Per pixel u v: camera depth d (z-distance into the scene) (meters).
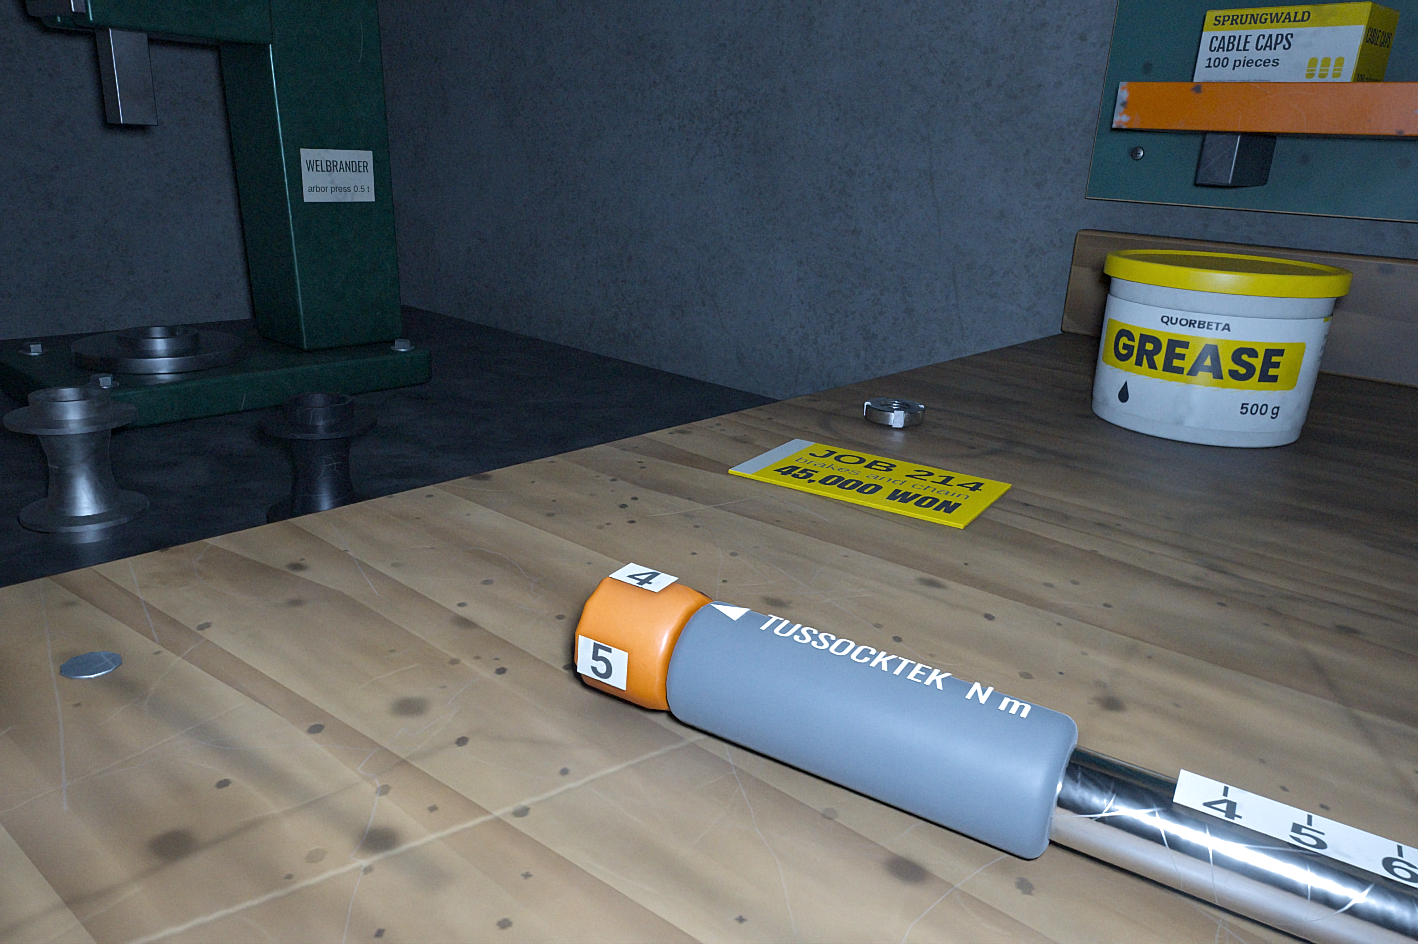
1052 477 0.404
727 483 0.377
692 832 0.188
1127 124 0.586
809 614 0.276
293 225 0.829
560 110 1.063
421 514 0.331
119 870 0.172
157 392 0.739
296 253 0.836
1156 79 0.663
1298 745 0.227
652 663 0.207
